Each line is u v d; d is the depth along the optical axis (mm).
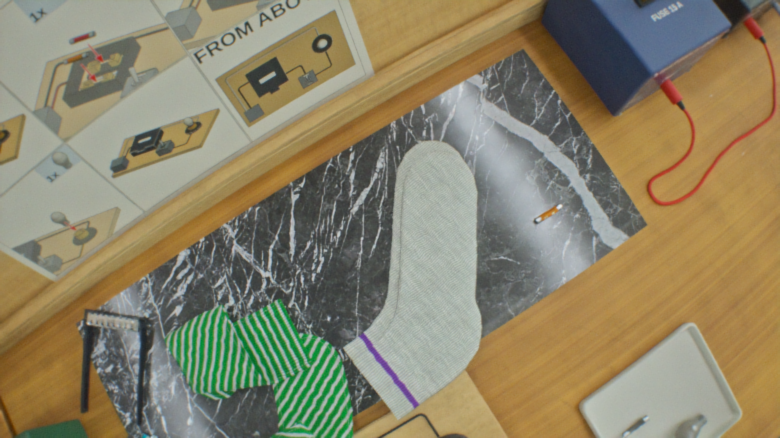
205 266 523
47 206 421
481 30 525
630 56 448
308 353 502
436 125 545
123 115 403
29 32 298
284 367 497
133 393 499
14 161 365
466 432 473
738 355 492
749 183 527
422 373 491
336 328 509
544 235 520
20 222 413
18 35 294
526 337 505
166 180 486
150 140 440
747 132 536
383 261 520
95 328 513
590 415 484
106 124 399
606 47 475
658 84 505
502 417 490
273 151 508
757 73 554
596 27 470
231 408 495
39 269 469
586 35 494
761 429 474
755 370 487
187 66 404
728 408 478
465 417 476
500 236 521
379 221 528
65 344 513
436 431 472
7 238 415
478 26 526
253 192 540
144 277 523
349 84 521
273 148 506
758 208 522
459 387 482
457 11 515
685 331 497
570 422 487
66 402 500
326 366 500
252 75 449
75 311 520
